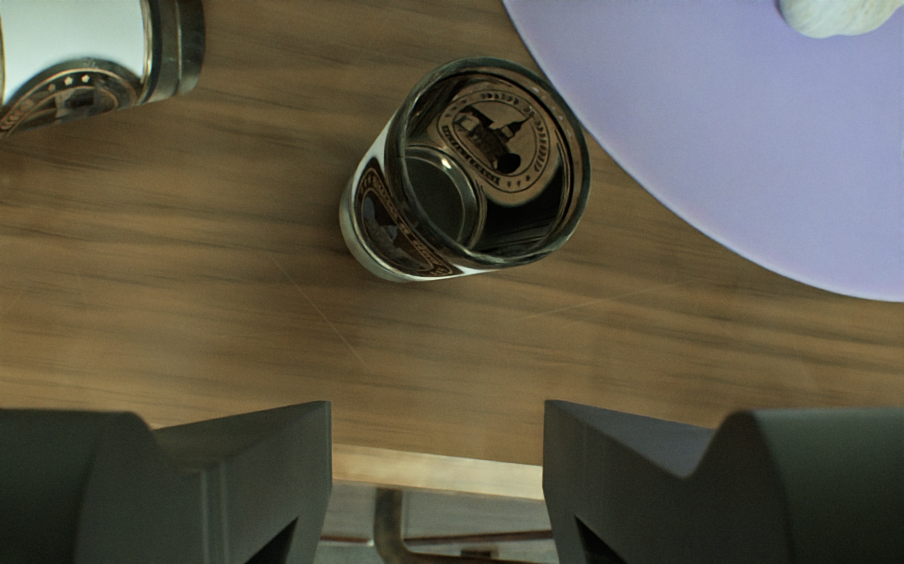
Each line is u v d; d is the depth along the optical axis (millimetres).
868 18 413
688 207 412
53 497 76
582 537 132
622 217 403
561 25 404
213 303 348
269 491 122
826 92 441
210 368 345
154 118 351
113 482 81
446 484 372
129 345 338
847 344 428
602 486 122
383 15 383
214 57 360
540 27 402
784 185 427
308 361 356
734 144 422
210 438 118
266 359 351
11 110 303
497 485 377
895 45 457
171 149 351
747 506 82
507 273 384
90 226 339
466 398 372
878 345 433
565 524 139
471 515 775
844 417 81
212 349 346
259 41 366
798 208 427
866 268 435
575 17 407
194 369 343
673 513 99
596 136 403
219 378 345
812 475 77
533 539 924
